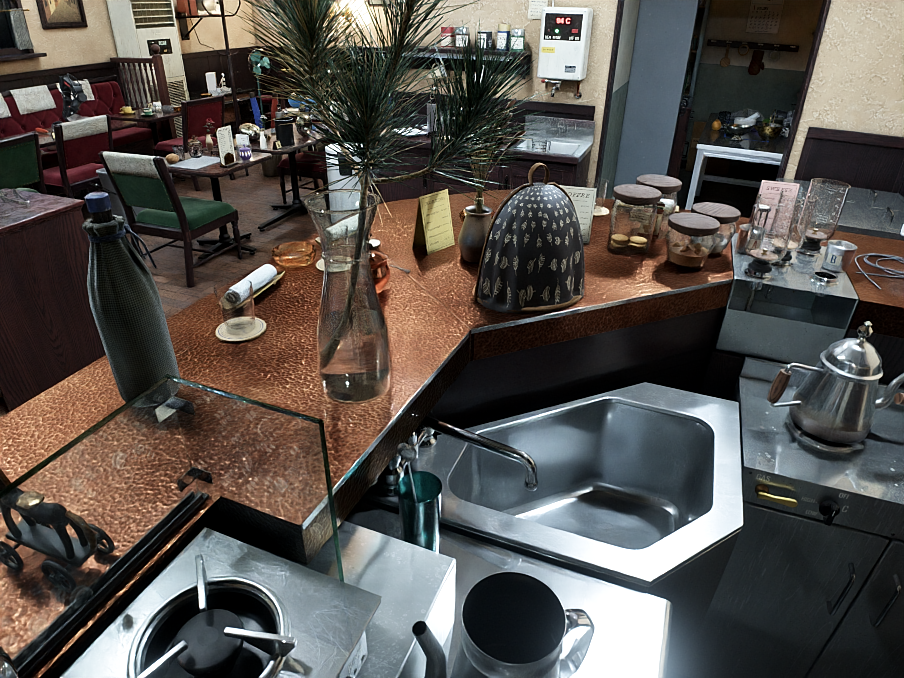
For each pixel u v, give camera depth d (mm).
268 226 4556
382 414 840
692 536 919
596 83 3223
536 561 897
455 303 1150
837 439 1108
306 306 1130
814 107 2878
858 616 1153
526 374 1187
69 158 4251
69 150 4223
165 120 5854
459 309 1128
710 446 1154
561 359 1207
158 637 559
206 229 3594
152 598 585
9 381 2165
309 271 1275
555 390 1245
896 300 1200
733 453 1092
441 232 1386
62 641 526
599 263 1339
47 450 757
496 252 1091
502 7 3217
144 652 536
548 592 643
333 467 743
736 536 949
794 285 1255
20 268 2120
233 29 7266
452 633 791
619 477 1333
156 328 803
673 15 3832
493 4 3227
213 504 685
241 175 5885
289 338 1023
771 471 1078
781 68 5648
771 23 5500
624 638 785
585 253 1391
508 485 1249
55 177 4345
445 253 1376
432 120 3324
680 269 1318
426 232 1350
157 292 802
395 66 601
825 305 1423
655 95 4108
